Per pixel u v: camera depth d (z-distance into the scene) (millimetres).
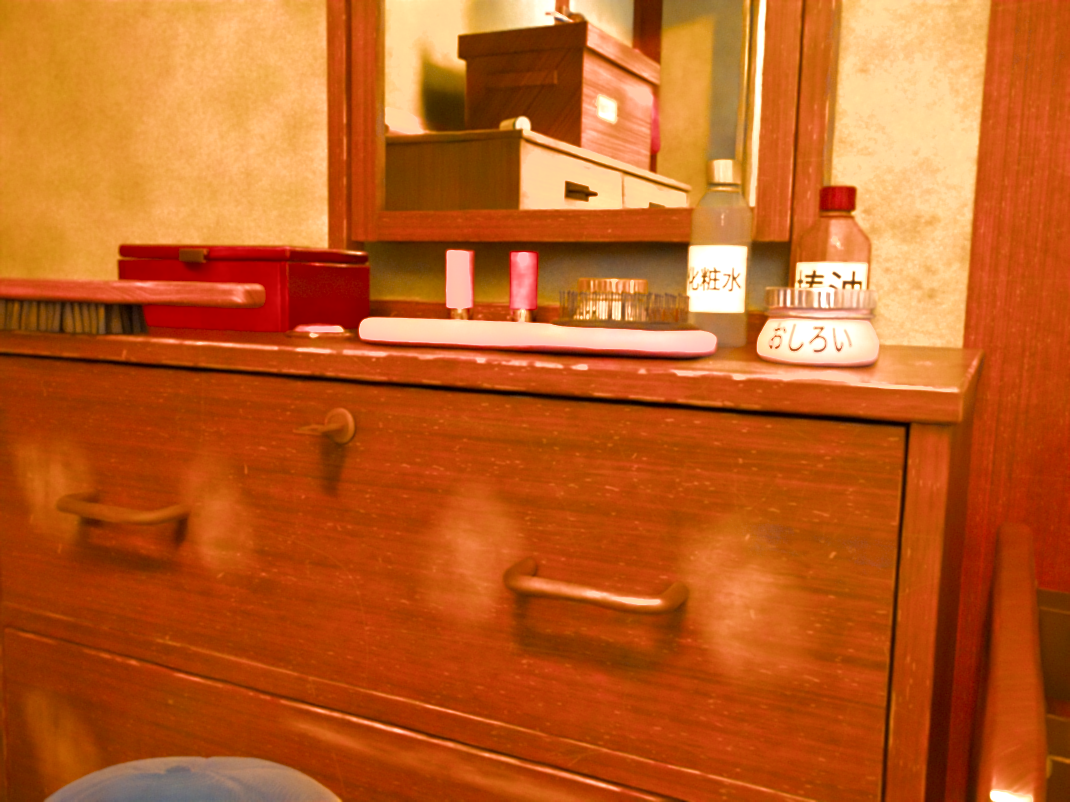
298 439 622
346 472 608
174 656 692
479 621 576
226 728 677
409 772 610
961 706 795
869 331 548
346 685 626
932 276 774
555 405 540
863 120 784
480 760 586
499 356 565
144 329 707
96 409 701
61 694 750
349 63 923
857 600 478
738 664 508
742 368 519
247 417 639
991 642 465
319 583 627
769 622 499
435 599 588
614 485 529
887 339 793
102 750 736
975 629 785
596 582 540
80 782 461
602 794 552
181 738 697
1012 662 432
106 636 721
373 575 607
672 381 501
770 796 508
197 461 663
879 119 779
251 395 636
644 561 526
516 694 570
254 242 1073
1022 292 745
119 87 1137
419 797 609
